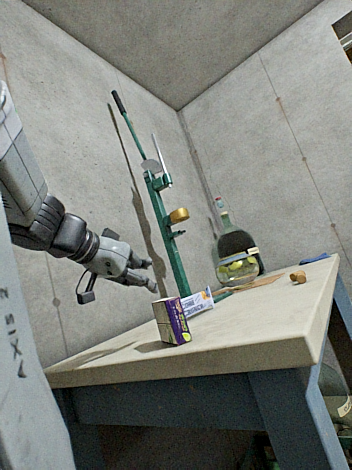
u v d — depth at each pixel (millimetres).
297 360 281
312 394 309
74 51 1172
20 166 276
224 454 1027
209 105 1806
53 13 1084
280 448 310
